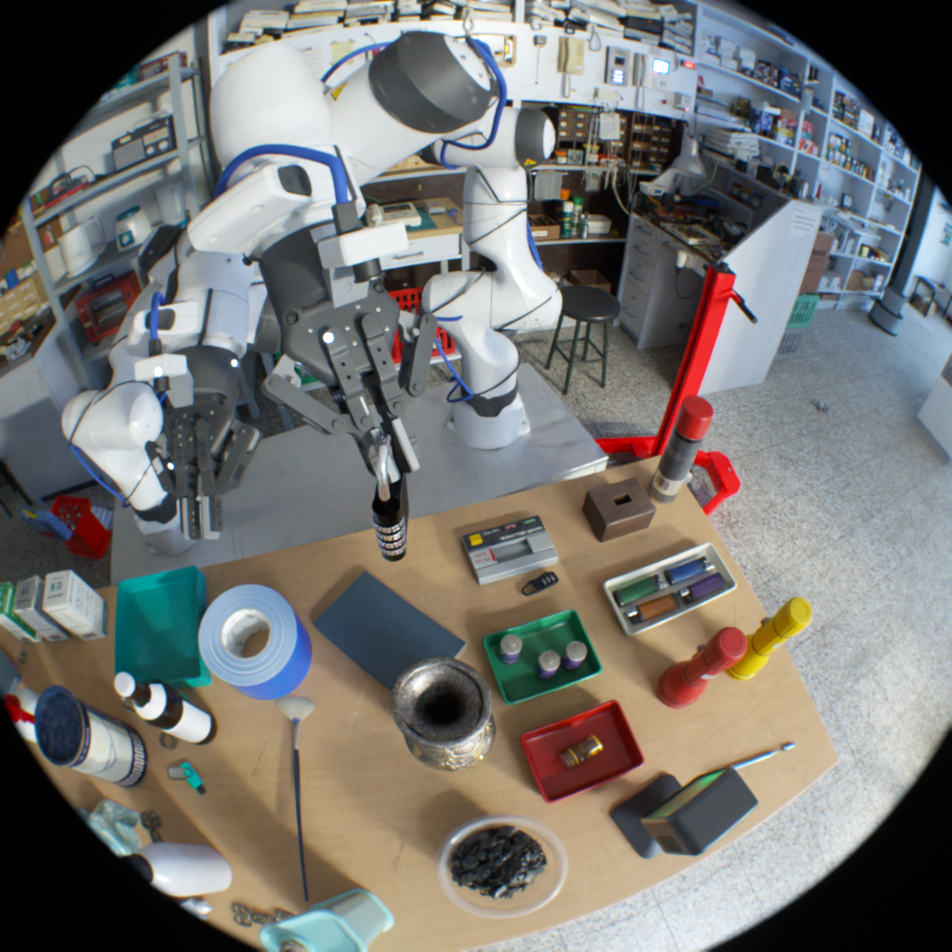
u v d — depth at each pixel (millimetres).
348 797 470
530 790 487
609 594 648
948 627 1352
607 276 2776
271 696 540
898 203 2645
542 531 721
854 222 2479
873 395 2498
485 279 828
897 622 1431
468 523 752
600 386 2358
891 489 1940
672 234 1960
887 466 2054
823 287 3083
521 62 1469
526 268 799
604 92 1621
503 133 570
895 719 1139
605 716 548
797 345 2615
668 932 783
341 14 1118
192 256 383
